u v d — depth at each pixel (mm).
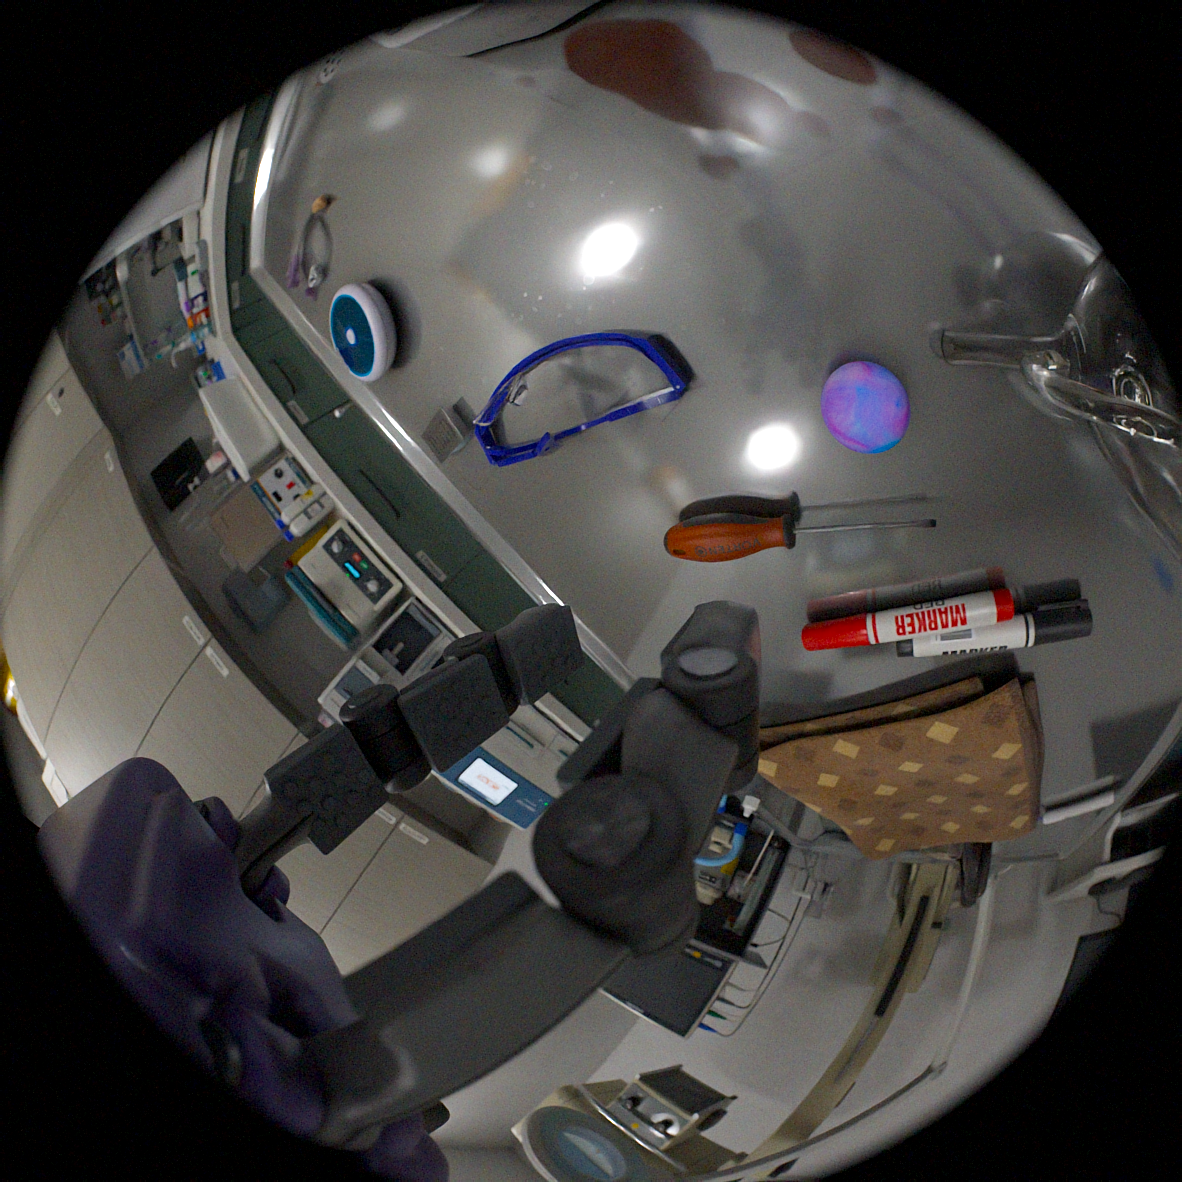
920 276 56
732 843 637
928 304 62
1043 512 74
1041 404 50
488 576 1043
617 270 116
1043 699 113
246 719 695
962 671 154
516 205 100
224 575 913
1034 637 93
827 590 184
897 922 448
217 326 457
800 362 111
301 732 805
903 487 120
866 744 225
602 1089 307
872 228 53
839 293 81
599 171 77
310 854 705
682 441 170
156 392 565
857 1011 410
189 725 557
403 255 138
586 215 97
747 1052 481
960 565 121
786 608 212
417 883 885
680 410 158
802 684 253
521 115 53
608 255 111
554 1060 561
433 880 920
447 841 992
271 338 641
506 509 291
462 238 122
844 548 160
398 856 880
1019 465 73
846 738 236
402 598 1078
